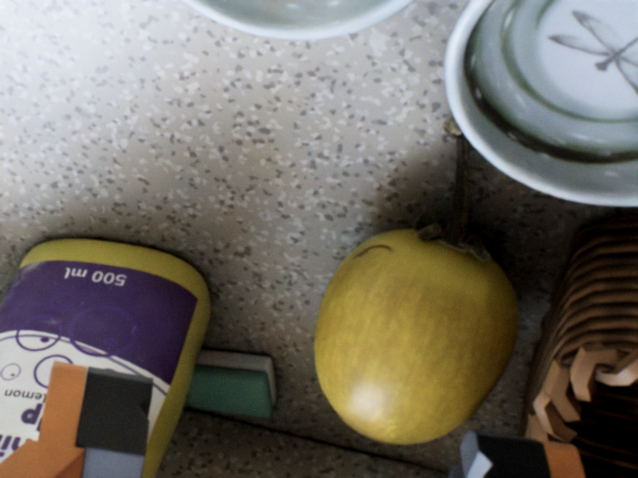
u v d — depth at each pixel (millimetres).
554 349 398
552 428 398
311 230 466
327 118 427
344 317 418
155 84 438
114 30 426
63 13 427
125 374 183
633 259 399
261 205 465
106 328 468
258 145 444
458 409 414
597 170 389
